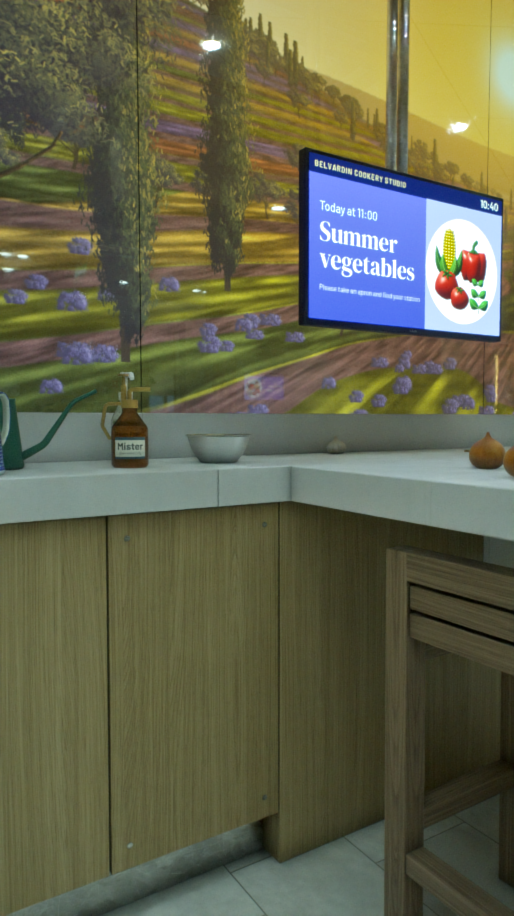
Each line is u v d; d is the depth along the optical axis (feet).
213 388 6.125
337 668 5.329
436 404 7.654
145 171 5.690
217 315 6.114
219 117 6.036
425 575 3.935
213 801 4.777
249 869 5.052
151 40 5.668
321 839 5.318
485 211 6.642
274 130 6.348
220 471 4.635
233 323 6.205
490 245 6.703
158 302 5.804
